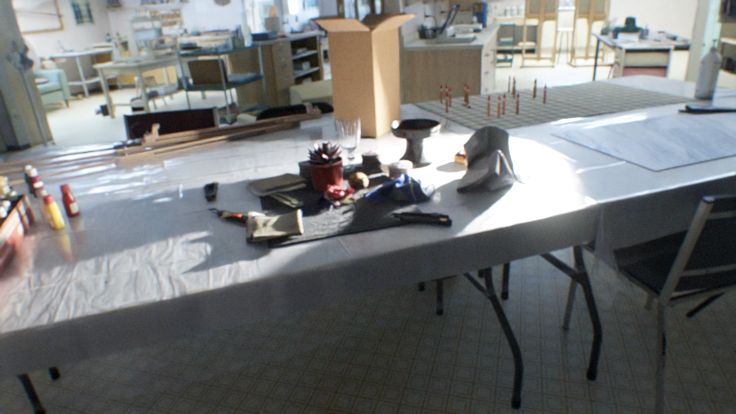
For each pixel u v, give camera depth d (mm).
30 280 1081
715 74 2279
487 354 1852
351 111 2016
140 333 981
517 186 1426
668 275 1439
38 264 1151
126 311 958
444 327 2021
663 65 4307
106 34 9289
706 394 1594
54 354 941
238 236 1228
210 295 1004
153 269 1096
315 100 2635
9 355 913
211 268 1084
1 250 1130
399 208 1317
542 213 1245
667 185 1365
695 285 1381
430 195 1403
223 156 1904
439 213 1242
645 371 1713
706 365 1716
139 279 1058
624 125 1960
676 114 2079
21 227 1290
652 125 1937
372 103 1949
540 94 2612
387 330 2026
